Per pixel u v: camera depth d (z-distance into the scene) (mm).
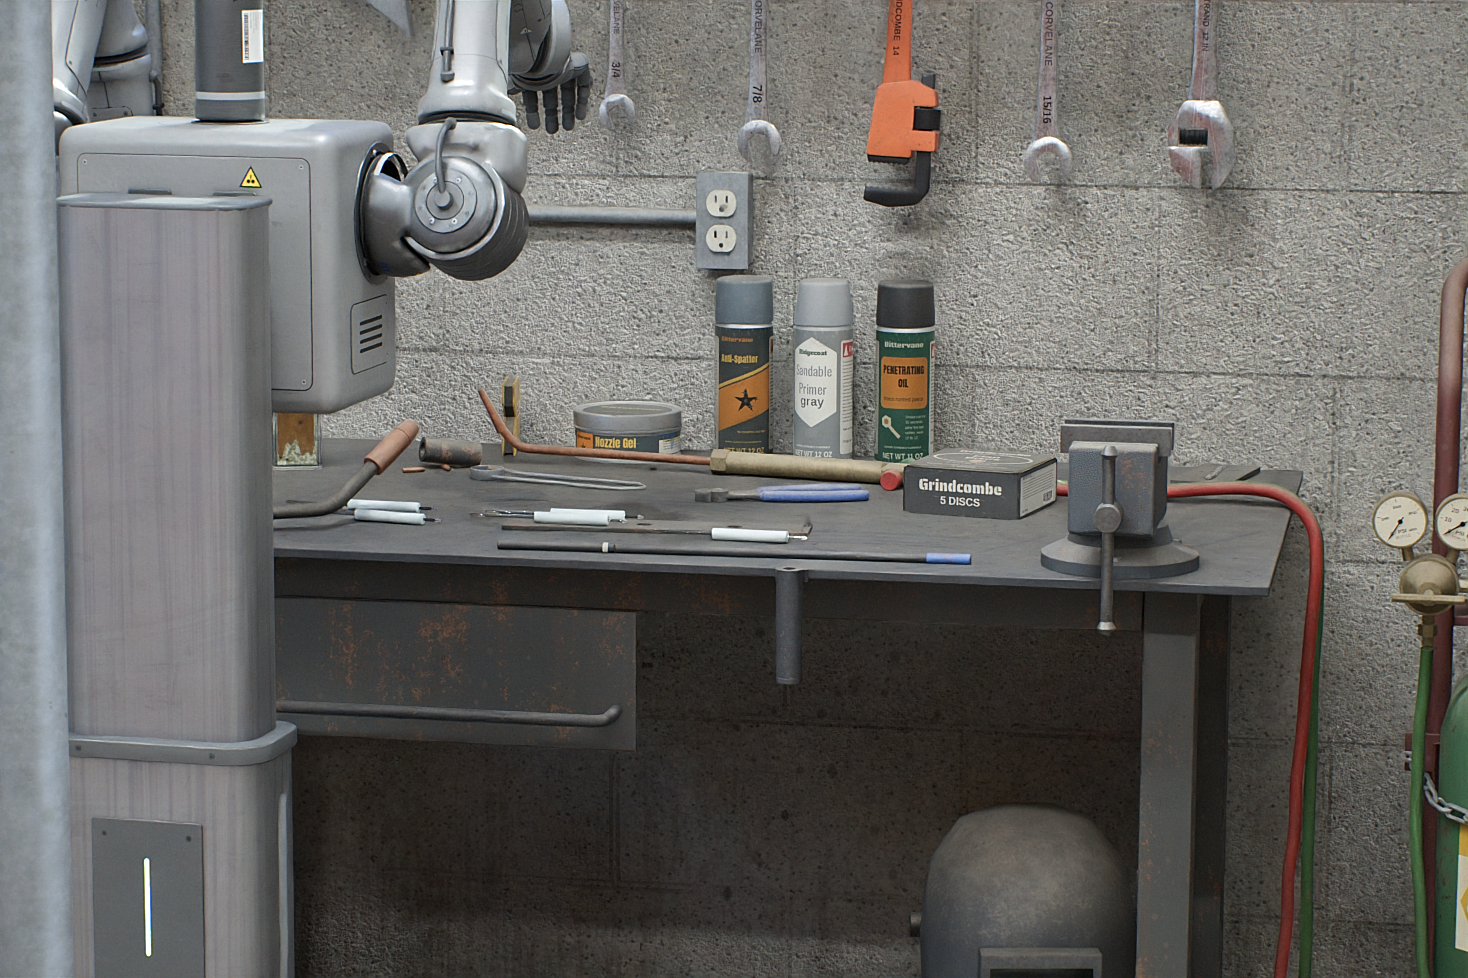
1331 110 4173
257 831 3276
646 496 4022
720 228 4268
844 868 4411
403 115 4371
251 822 3271
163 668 3274
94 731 3299
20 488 1226
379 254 3358
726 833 4431
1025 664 4333
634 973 4479
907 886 4400
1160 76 4202
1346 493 4234
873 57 4258
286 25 4381
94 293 3237
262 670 3291
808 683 4385
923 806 4381
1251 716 4293
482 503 3973
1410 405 4206
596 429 4246
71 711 3308
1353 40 4157
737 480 4128
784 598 3598
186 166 3320
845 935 4423
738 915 4444
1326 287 4203
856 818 4399
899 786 4383
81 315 3243
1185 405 4253
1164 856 3665
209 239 3204
